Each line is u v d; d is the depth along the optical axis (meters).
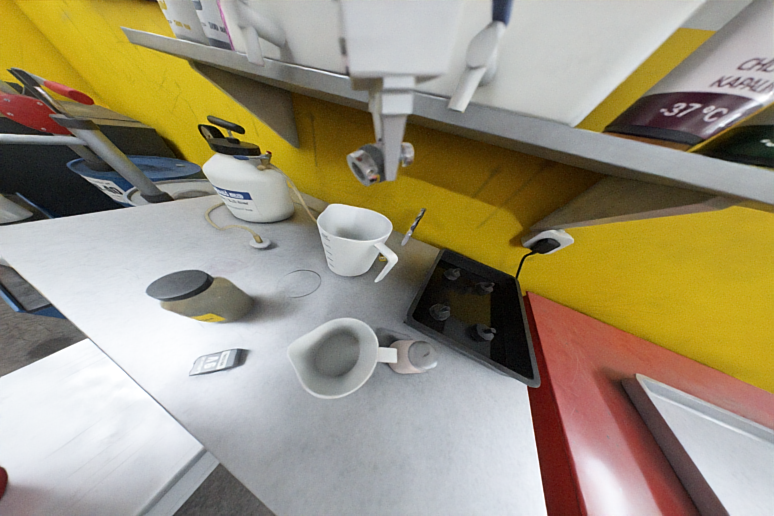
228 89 0.358
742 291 0.330
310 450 0.184
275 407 0.203
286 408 0.205
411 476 0.185
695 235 0.305
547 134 0.152
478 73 0.128
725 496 0.221
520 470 0.206
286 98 0.452
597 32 0.118
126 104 0.880
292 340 0.264
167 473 0.237
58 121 0.388
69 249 0.300
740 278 0.318
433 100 0.171
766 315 0.339
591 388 0.300
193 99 0.633
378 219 0.364
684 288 0.368
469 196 0.434
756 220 0.265
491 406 0.252
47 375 0.282
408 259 0.497
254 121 0.577
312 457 0.180
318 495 0.164
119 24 0.543
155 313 0.252
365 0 0.056
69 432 0.245
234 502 0.522
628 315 0.468
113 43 0.614
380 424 0.211
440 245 0.596
